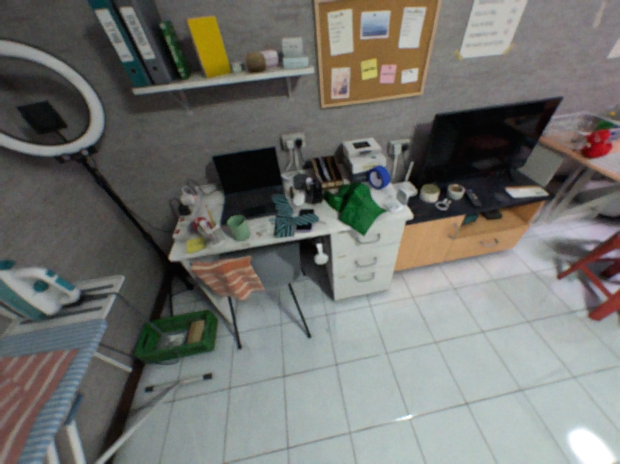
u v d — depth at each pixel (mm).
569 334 1378
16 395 606
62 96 1038
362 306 1588
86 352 676
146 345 1414
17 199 933
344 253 1247
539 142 1590
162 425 1205
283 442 1127
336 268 1326
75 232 1147
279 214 1137
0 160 901
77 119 1104
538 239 1889
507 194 1463
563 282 1612
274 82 1143
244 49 1038
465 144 1365
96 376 1126
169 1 902
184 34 972
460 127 1285
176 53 893
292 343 1448
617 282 1585
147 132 1193
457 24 1114
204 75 945
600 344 1330
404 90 1264
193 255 1025
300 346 1433
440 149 1358
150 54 843
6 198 899
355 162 1235
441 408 1177
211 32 884
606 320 1419
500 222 1640
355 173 1261
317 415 1191
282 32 1022
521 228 1609
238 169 1225
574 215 1958
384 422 1154
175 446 1144
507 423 1121
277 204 1186
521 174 1601
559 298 1534
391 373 1299
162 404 1270
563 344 1343
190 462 1100
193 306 1674
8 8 845
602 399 1160
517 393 1199
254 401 1251
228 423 1193
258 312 1608
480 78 1302
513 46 1222
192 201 1198
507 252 1820
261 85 1142
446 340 1400
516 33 1183
